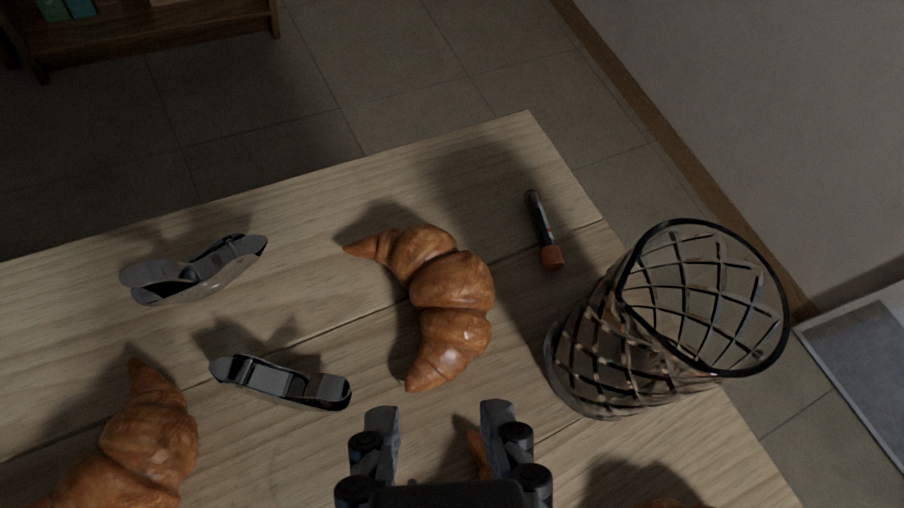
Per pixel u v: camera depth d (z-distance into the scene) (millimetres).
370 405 372
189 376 358
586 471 380
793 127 1353
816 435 1385
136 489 284
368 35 1723
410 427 370
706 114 1563
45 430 328
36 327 353
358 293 407
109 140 1379
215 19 1488
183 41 1545
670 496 383
